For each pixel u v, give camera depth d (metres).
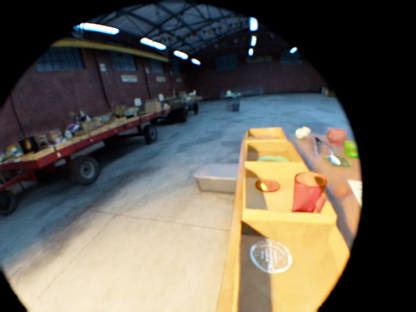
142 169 3.050
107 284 1.153
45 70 4.897
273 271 0.328
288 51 13.840
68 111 6.045
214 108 10.273
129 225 1.709
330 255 0.319
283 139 0.947
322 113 5.067
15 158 2.153
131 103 9.548
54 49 5.106
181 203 1.889
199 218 1.616
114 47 3.654
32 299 1.071
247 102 10.939
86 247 1.525
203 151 3.330
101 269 1.279
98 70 7.068
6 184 2.265
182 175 2.529
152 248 1.391
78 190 2.738
